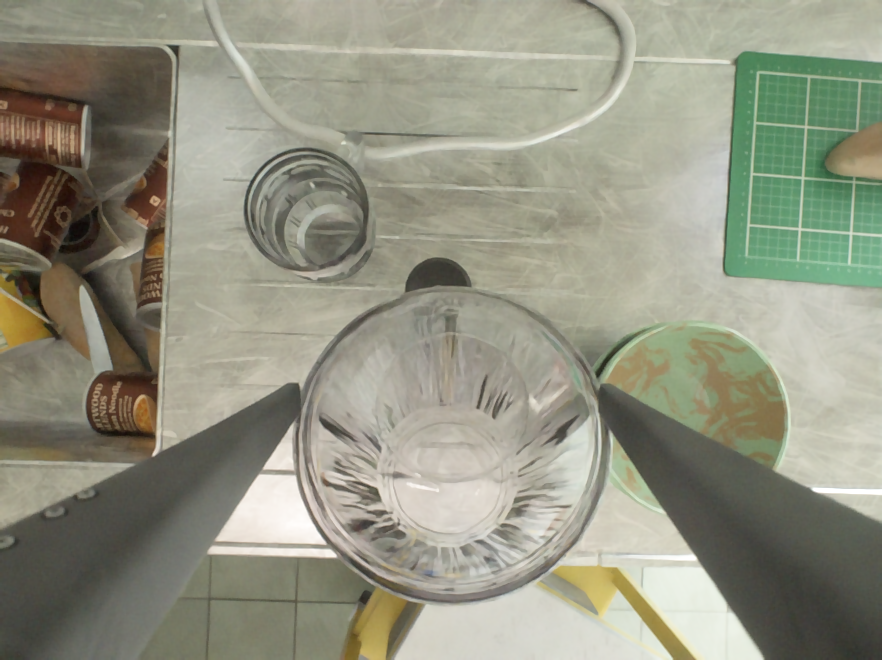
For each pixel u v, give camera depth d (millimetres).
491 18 592
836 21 596
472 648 738
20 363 792
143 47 590
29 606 70
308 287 583
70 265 797
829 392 586
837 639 68
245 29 589
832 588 73
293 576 1425
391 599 1209
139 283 698
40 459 581
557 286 586
